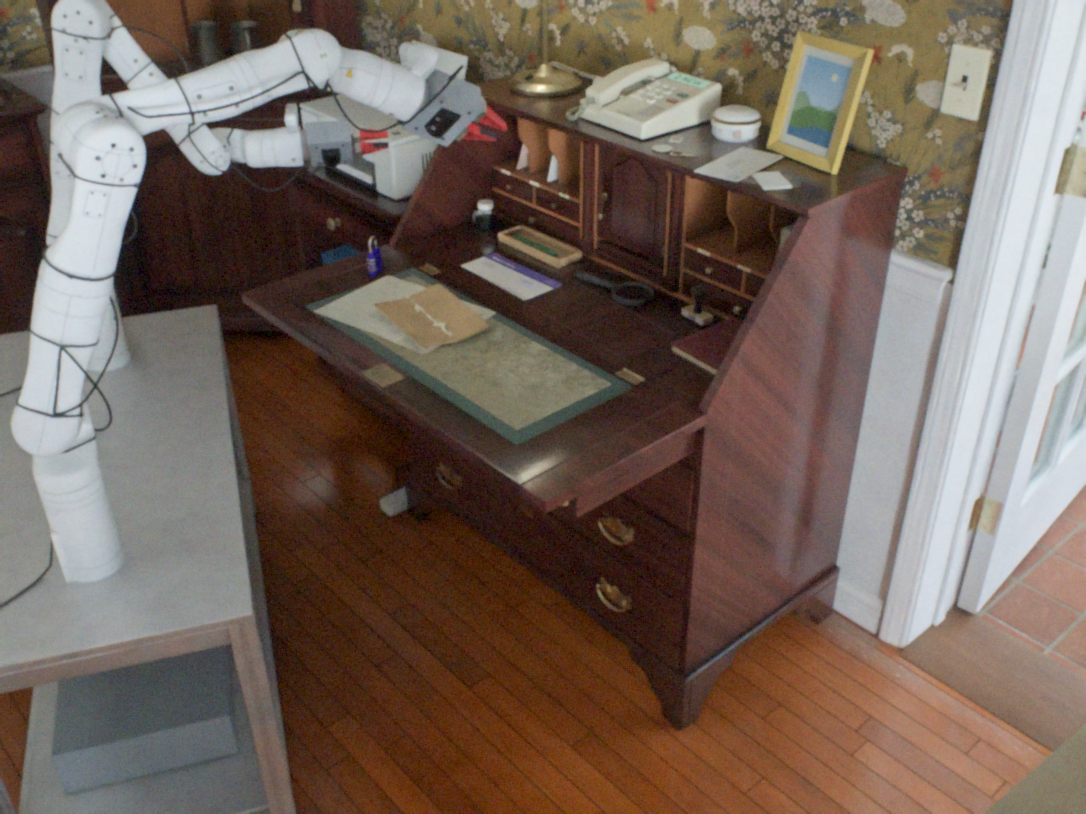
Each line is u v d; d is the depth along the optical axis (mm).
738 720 2211
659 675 2172
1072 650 2367
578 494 1640
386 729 2202
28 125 2823
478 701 2262
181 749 1919
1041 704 2224
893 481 2232
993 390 2088
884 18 1871
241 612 1623
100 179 1355
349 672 2336
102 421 2076
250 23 3326
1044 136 1803
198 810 1864
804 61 1907
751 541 2086
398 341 2011
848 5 1914
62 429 1526
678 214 2072
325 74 1488
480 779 2095
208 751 1941
